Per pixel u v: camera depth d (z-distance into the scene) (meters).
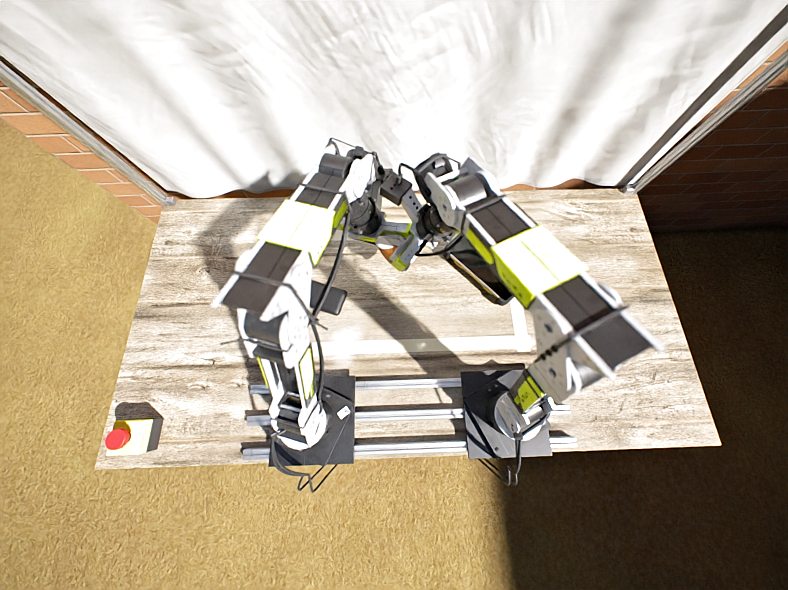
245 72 0.545
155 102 0.607
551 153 0.769
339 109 0.635
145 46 0.503
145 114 0.630
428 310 0.771
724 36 0.521
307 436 0.523
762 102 0.935
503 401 0.542
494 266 0.344
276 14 0.474
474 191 0.380
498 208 0.367
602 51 0.541
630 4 0.474
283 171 0.814
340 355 0.733
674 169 1.221
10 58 0.522
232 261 0.812
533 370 0.376
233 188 0.881
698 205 1.494
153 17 0.477
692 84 0.602
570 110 0.655
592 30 0.515
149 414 0.689
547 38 0.516
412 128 0.676
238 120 0.665
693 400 0.704
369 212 0.540
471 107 0.653
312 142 0.712
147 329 0.752
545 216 0.862
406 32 0.494
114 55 0.519
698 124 1.006
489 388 0.667
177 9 0.466
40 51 0.504
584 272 0.302
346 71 0.555
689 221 1.647
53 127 0.892
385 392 0.706
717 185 1.341
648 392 0.709
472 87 0.607
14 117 0.855
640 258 0.821
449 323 0.760
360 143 0.726
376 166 0.537
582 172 0.880
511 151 0.760
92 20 0.467
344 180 0.422
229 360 0.728
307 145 0.714
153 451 0.664
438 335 0.750
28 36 0.484
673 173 1.245
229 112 0.646
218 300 0.295
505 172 0.830
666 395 0.707
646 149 0.767
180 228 0.844
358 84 0.578
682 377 0.720
